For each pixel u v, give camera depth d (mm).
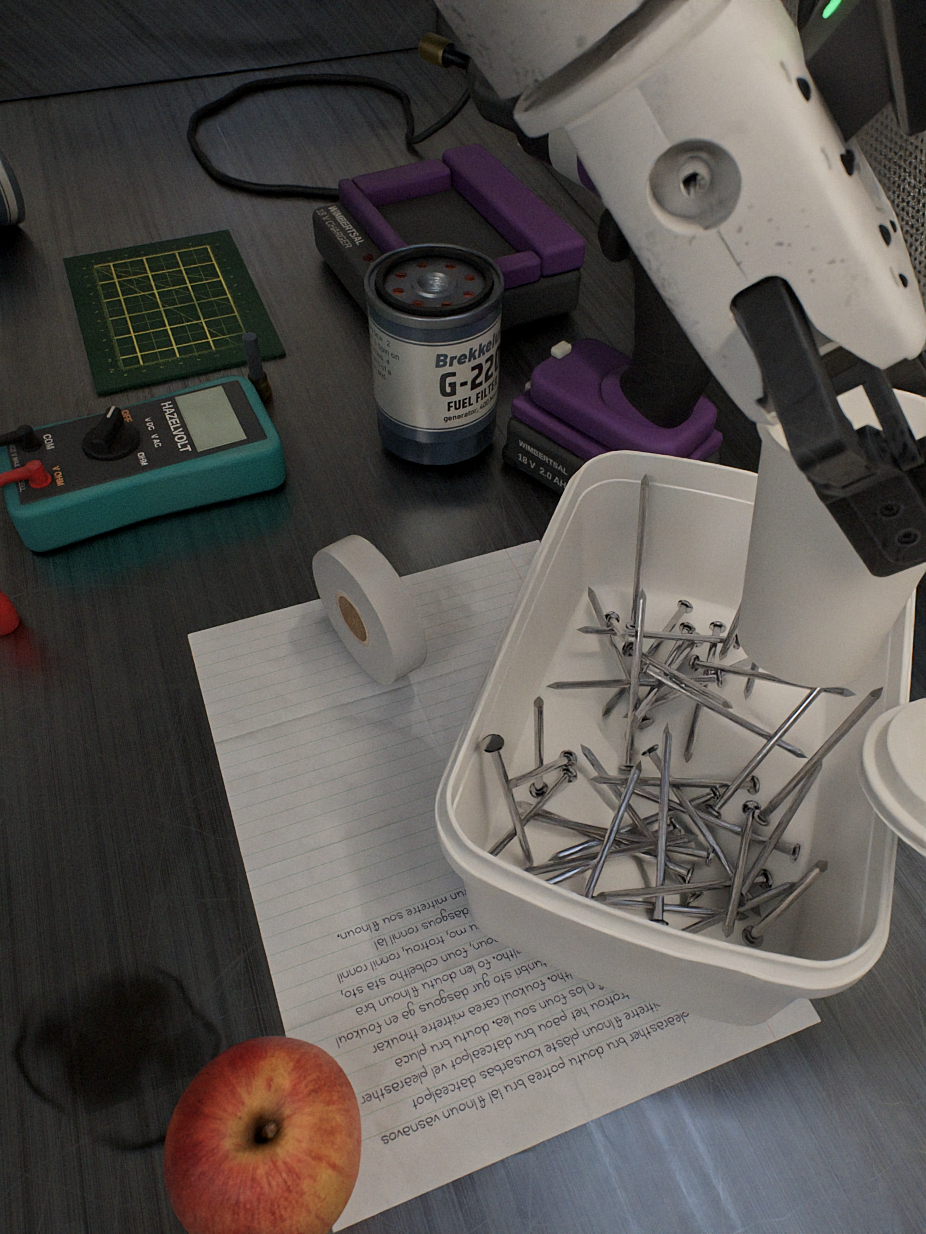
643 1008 401
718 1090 382
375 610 448
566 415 556
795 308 233
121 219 801
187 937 418
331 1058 343
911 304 237
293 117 927
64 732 483
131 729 484
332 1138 315
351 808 458
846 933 355
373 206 711
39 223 794
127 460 560
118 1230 350
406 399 566
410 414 573
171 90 960
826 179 215
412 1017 397
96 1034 391
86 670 507
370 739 482
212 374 670
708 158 222
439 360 540
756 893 431
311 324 710
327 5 975
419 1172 362
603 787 464
